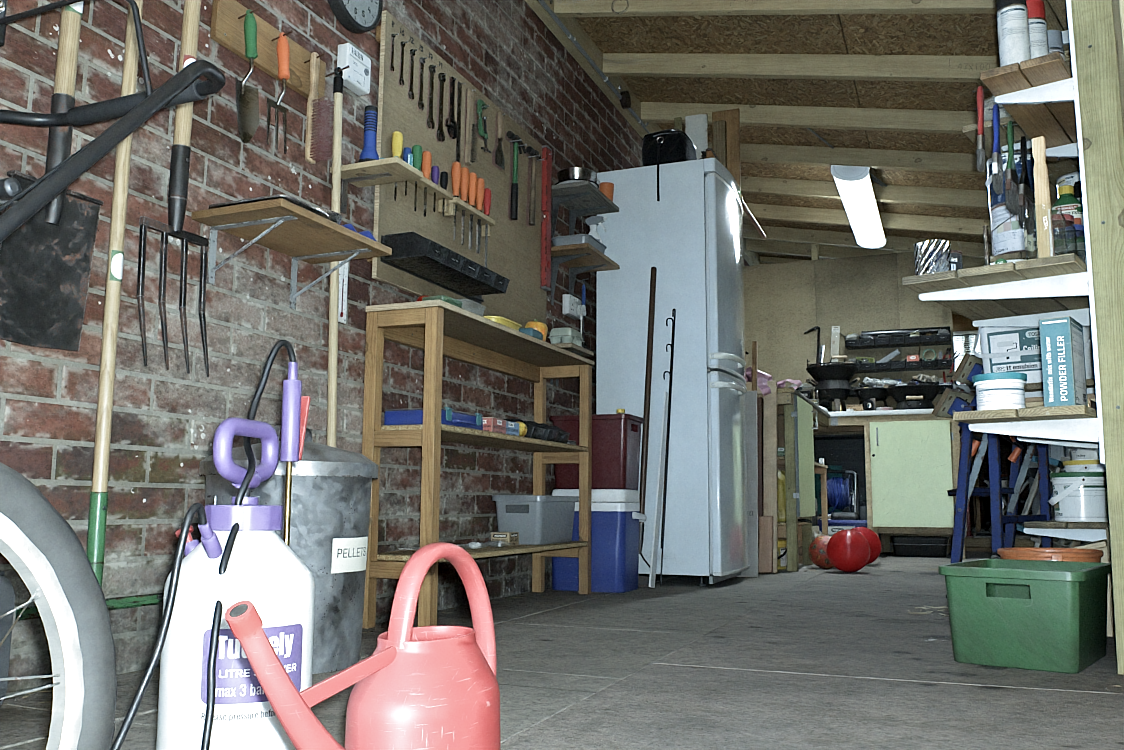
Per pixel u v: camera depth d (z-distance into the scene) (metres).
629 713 1.547
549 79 4.053
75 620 0.786
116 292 1.775
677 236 4.132
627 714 1.539
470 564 1.093
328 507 1.912
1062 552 2.276
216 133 2.154
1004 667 1.981
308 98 2.394
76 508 1.761
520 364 3.570
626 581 3.651
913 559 5.861
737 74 4.301
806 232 7.144
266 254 2.299
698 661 2.061
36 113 1.568
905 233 6.773
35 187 1.091
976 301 2.333
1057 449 6.669
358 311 2.652
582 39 4.318
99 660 0.793
